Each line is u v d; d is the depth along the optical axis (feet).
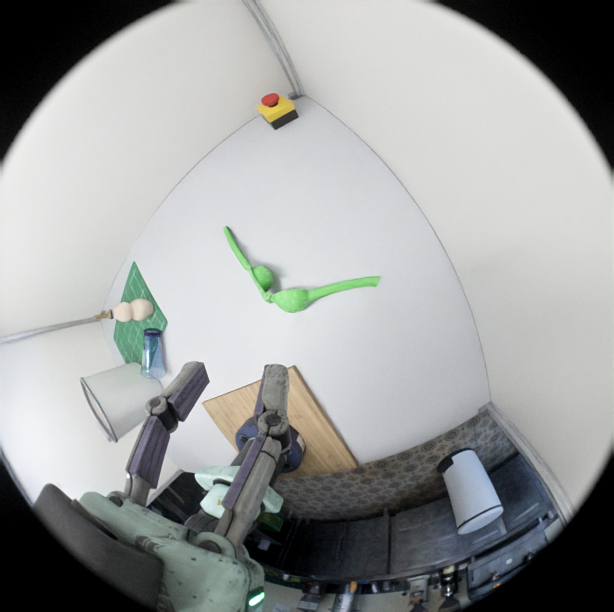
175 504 2.335
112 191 0.865
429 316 1.018
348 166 1.001
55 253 0.713
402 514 3.221
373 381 1.156
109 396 1.077
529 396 0.455
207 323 1.414
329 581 1.646
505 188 0.292
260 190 1.164
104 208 0.928
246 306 1.302
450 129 0.326
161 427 0.195
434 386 1.055
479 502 1.477
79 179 0.497
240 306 1.314
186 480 3.081
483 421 2.983
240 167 1.173
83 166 0.448
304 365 1.256
